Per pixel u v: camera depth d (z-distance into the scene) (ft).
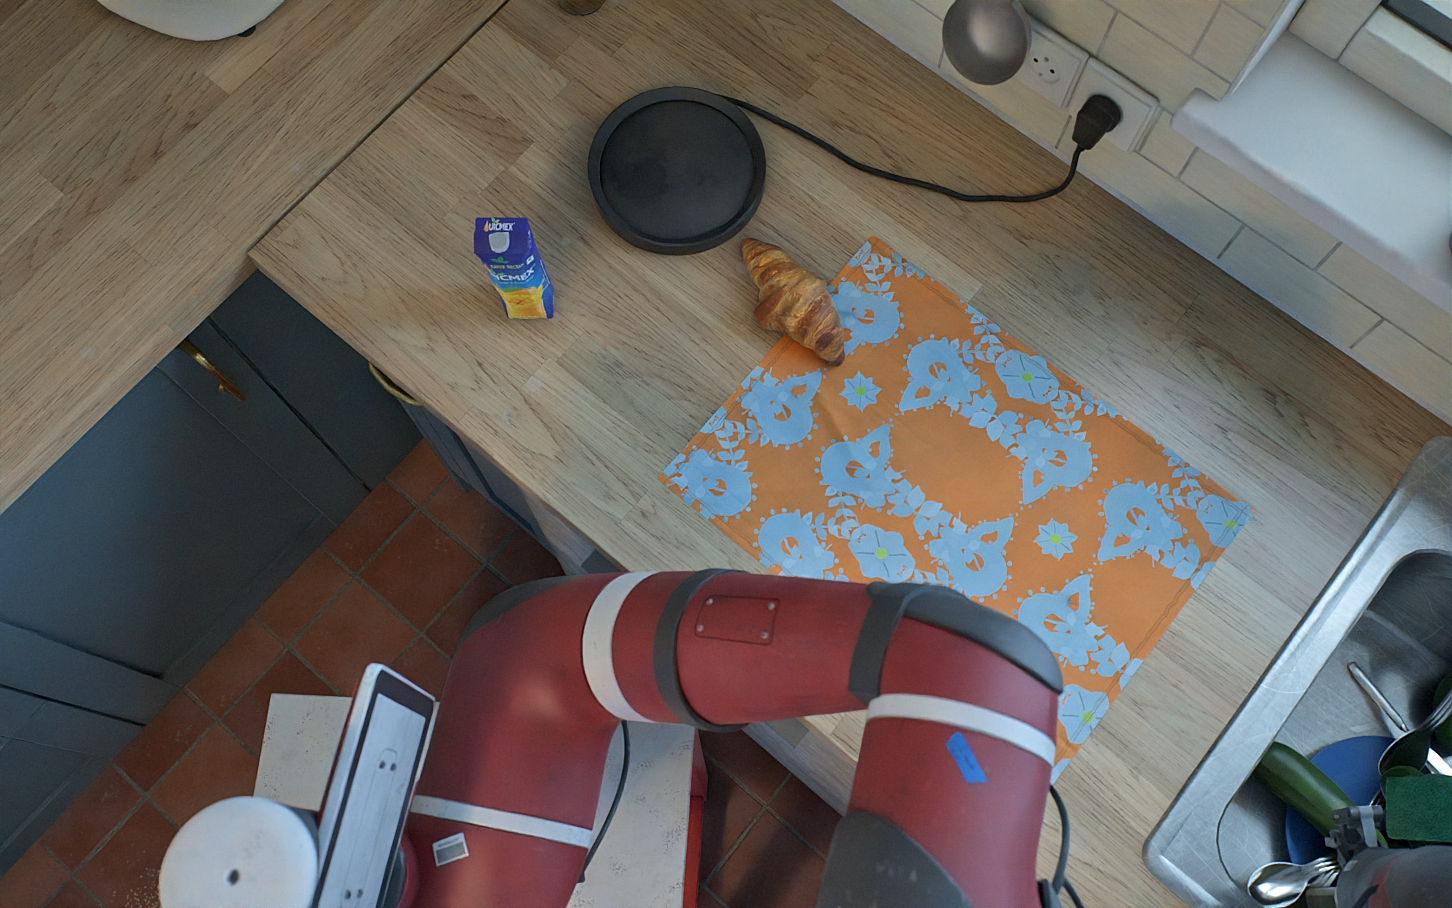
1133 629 3.904
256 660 6.892
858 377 4.158
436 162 4.408
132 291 4.266
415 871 3.028
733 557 3.980
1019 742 2.241
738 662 2.664
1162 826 3.721
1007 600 3.932
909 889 2.123
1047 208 4.342
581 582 3.141
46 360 4.193
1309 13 3.669
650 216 4.284
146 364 4.280
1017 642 2.311
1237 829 4.267
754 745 6.739
